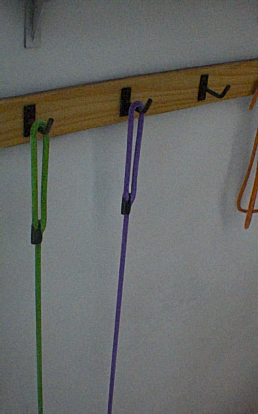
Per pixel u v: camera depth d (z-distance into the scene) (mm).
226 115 1155
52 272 1035
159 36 959
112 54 914
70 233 1023
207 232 1283
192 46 1016
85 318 1146
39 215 961
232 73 1085
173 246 1226
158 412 1501
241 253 1412
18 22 787
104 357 1242
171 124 1067
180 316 1361
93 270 1101
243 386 1772
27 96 834
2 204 904
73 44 860
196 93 1046
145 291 1232
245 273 1467
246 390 1801
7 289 984
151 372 1389
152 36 949
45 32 821
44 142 840
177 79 1002
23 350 1073
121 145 1011
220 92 1086
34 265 1001
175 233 1212
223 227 1314
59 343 1129
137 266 1179
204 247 1300
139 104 922
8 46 794
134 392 1381
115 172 1029
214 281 1389
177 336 1391
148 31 939
